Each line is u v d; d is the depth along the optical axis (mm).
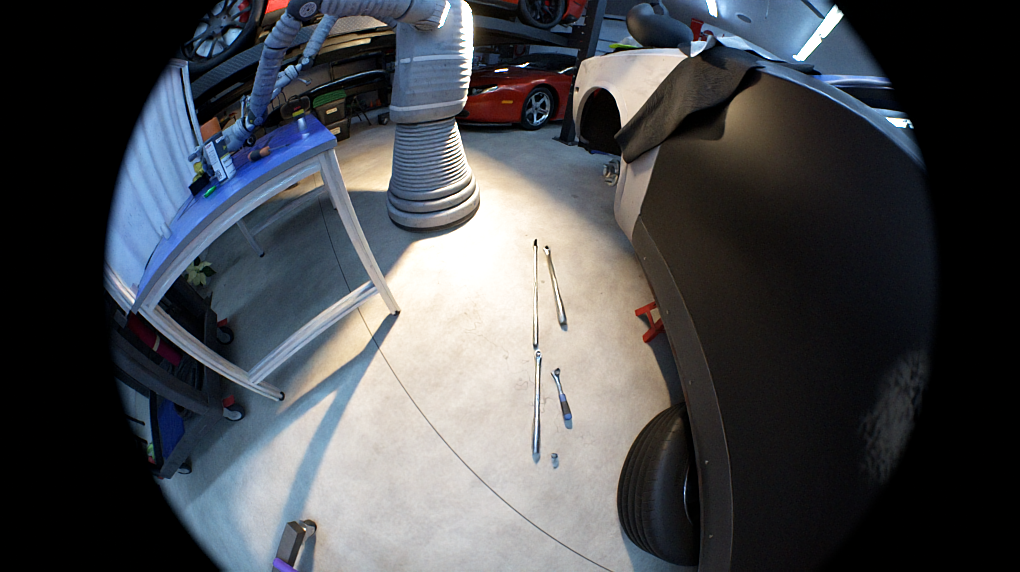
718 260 358
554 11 1326
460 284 1037
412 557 330
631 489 479
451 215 1196
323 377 663
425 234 1218
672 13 1739
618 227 1491
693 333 433
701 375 389
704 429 343
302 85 2325
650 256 633
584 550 410
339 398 634
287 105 1355
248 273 849
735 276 313
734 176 285
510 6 1088
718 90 253
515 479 579
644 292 1147
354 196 1415
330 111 1897
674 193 482
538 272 1139
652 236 610
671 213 511
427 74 634
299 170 325
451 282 1038
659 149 507
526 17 1240
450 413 694
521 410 734
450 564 341
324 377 664
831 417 78
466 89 832
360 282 966
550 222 1411
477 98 2027
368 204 1358
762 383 227
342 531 314
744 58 167
